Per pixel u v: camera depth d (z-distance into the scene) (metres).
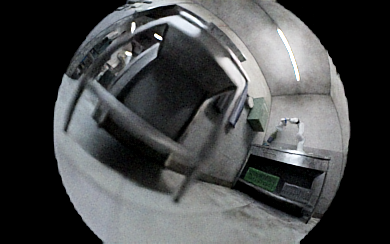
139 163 0.446
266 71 1.603
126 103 0.479
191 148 0.799
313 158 0.428
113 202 0.103
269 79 1.742
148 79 0.543
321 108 0.630
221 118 0.418
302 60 0.570
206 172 0.918
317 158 0.373
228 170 1.126
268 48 1.015
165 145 0.277
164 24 0.201
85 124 0.198
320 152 0.513
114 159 0.277
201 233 0.170
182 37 0.293
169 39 0.320
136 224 0.094
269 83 1.848
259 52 1.263
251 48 1.292
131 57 2.041
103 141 0.293
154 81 0.572
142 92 0.536
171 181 0.509
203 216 0.290
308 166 0.454
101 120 0.340
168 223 0.168
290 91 1.503
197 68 0.489
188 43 0.326
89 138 0.187
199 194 0.531
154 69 0.552
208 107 0.862
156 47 0.508
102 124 0.376
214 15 0.779
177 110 0.703
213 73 0.470
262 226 0.241
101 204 0.060
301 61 0.614
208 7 0.578
